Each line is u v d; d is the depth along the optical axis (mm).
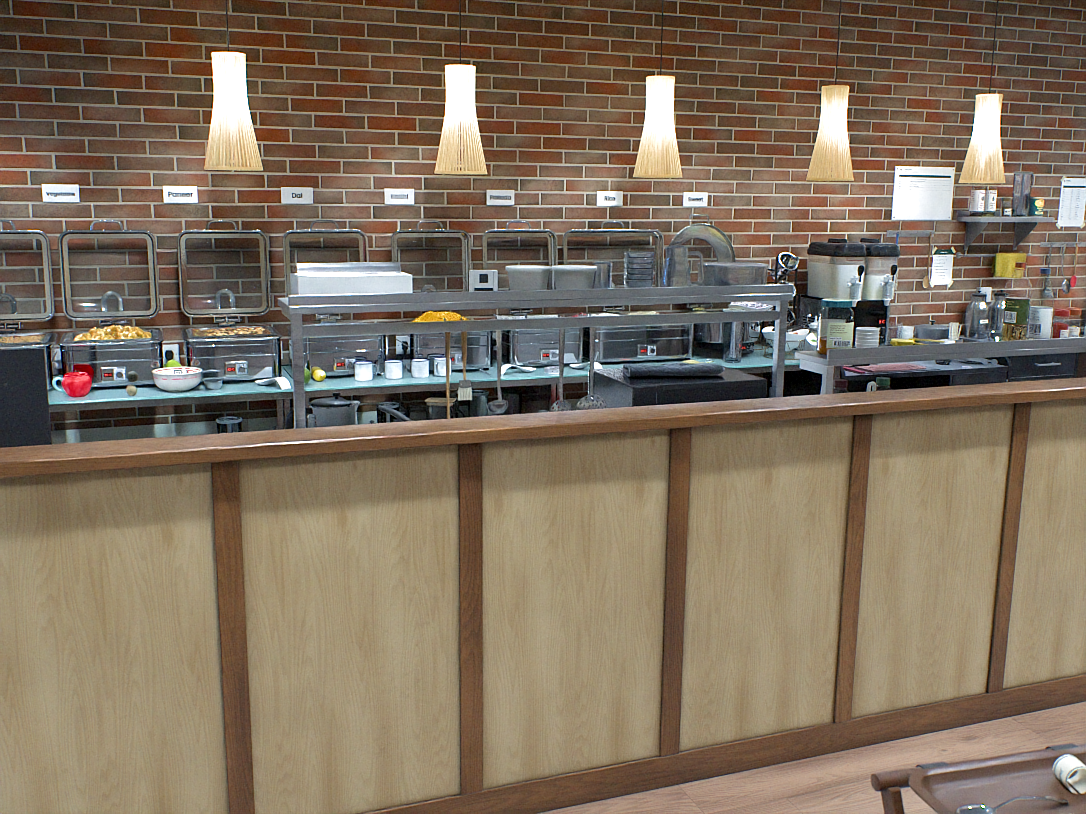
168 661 2502
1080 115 6579
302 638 2607
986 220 6224
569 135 5445
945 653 3363
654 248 5727
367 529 2614
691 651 3020
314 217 5070
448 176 5264
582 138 5469
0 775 2415
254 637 2564
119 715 2485
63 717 2441
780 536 3055
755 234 5928
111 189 4738
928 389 3241
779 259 5790
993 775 1618
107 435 4906
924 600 3292
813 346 5487
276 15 4848
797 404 2983
